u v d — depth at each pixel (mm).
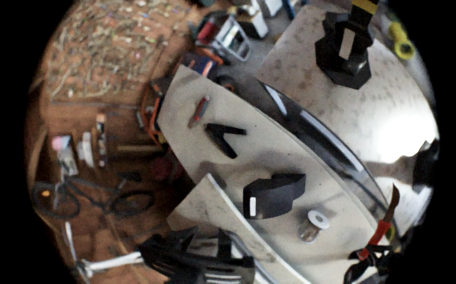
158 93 1047
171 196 1920
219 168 435
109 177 1312
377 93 154
